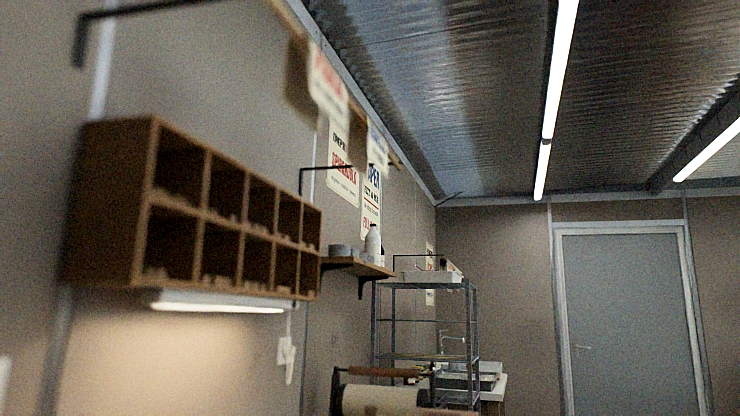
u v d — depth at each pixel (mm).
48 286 846
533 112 3007
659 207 4443
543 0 1950
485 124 3161
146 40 1096
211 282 1017
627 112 3008
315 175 1993
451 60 2405
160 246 1001
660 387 4138
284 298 1360
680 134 3389
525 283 4612
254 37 1560
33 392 816
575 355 4357
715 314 4148
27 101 824
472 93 2743
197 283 975
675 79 2611
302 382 1799
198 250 980
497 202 4852
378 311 2813
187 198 1010
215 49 1349
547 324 4481
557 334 4440
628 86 2672
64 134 887
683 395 4083
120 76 1018
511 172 4184
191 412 1192
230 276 1119
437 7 1986
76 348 894
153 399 1072
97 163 890
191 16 1255
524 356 4475
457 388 2900
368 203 2701
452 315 4731
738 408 3937
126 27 1041
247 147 1488
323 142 2093
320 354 1968
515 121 3113
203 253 1153
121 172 870
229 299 1114
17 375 791
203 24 1302
